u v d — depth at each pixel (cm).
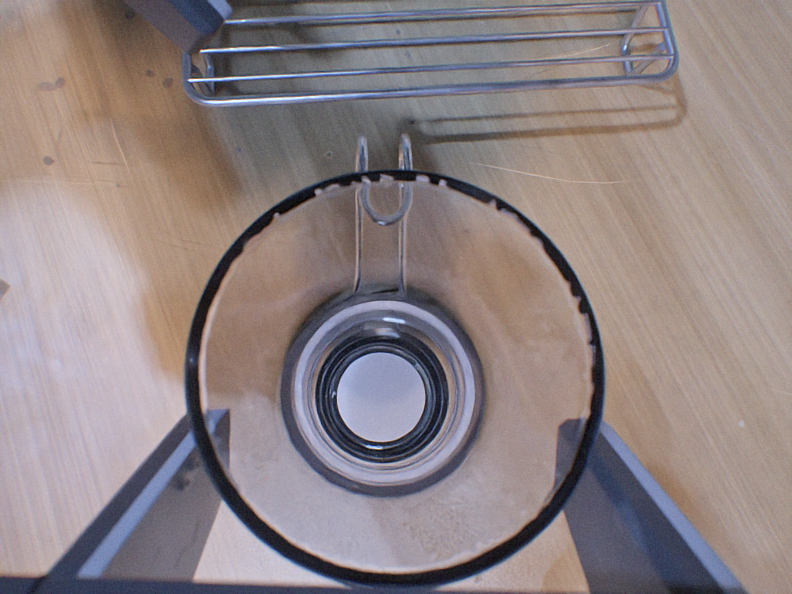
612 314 21.4
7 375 19.9
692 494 19.9
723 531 19.6
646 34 24.9
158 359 20.3
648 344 21.2
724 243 22.4
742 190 23.1
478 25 24.6
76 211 21.6
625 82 20.7
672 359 21.1
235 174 22.3
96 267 21.1
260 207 22.0
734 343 21.4
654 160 23.2
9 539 18.6
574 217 22.4
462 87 20.3
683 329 21.4
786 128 23.9
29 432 19.5
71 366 20.1
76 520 18.8
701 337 21.4
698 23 25.1
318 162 22.6
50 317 20.5
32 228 21.4
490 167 22.8
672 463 20.1
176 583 5.8
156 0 11.9
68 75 23.1
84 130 22.5
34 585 5.7
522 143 23.2
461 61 24.1
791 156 23.6
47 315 20.5
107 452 19.4
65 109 22.7
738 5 25.5
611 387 20.7
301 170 22.5
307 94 19.9
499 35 20.9
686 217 22.6
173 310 20.8
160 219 21.7
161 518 9.1
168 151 22.4
